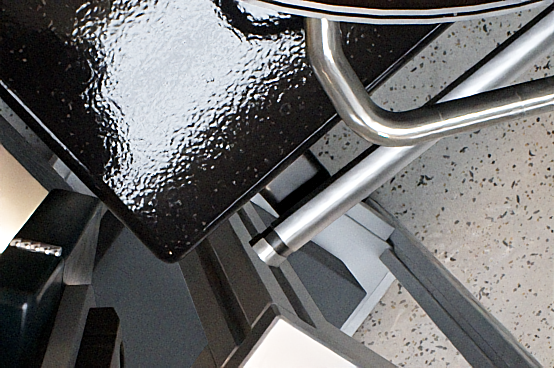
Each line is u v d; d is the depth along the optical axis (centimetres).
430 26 38.8
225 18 37.7
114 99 38.2
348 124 29.9
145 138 38.9
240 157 39.7
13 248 22.8
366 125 29.6
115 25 37.2
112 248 109.1
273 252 46.2
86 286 23.7
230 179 40.0
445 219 140.5
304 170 46.9
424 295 112.2
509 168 139.1
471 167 138.3
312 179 47.1
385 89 132.8
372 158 45.4
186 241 40.6
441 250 142.1
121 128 38.6
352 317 127.2
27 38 36.9
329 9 25.1
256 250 46.2
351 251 124.0
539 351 150.3
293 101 39.2
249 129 39.3
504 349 95.8
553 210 142.3
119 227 109.3
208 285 56.1
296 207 46.1
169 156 39.3
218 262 58.7
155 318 112.6
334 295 114.7
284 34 38.2
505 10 25.8
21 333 21.3
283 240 46.0
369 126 29.6
